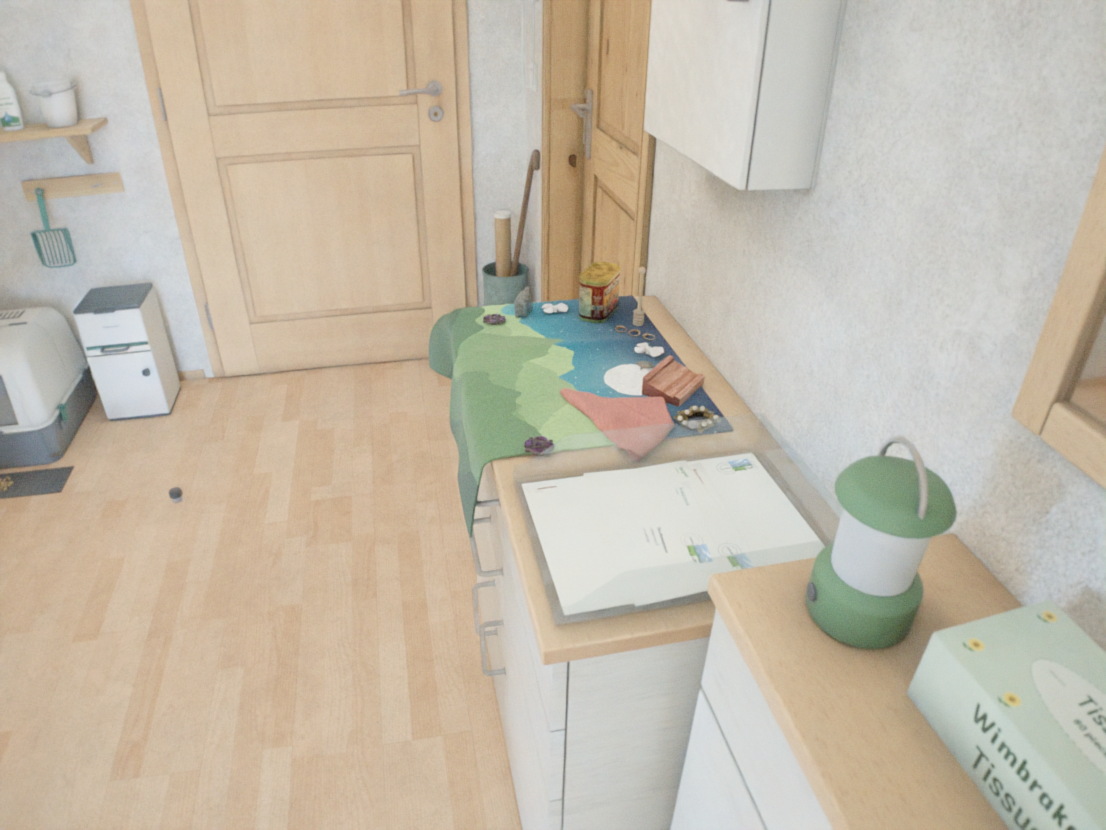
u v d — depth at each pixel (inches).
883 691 21.88
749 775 25.02
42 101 84.77
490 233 112.49
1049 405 22.09
